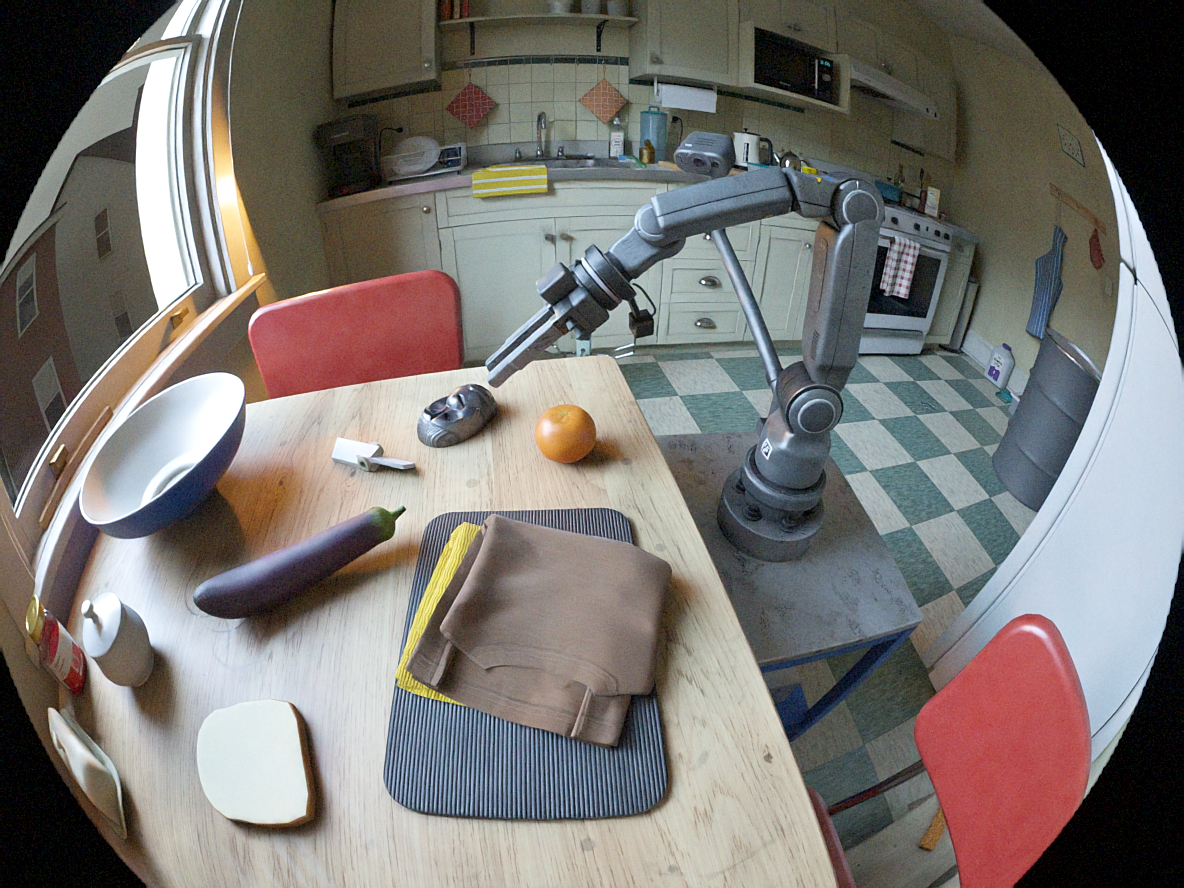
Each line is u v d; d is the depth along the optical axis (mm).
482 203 1602
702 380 2093
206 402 509
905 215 1769
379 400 603
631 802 242
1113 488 371
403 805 232
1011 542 1269
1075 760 87
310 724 272
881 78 1435
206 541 400
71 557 324
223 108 622
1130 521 307
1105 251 910
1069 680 148
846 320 397
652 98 1863
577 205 1675
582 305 440
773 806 233
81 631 263
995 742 207
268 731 250
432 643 315
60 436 352
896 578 535
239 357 957
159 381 578
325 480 481
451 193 1544
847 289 377
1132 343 262
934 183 2241
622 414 572
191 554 384
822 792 769
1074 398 1047
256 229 990
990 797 182
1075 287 1382
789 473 516
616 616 335
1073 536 488
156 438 471
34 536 255
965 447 1734
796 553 565
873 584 532
